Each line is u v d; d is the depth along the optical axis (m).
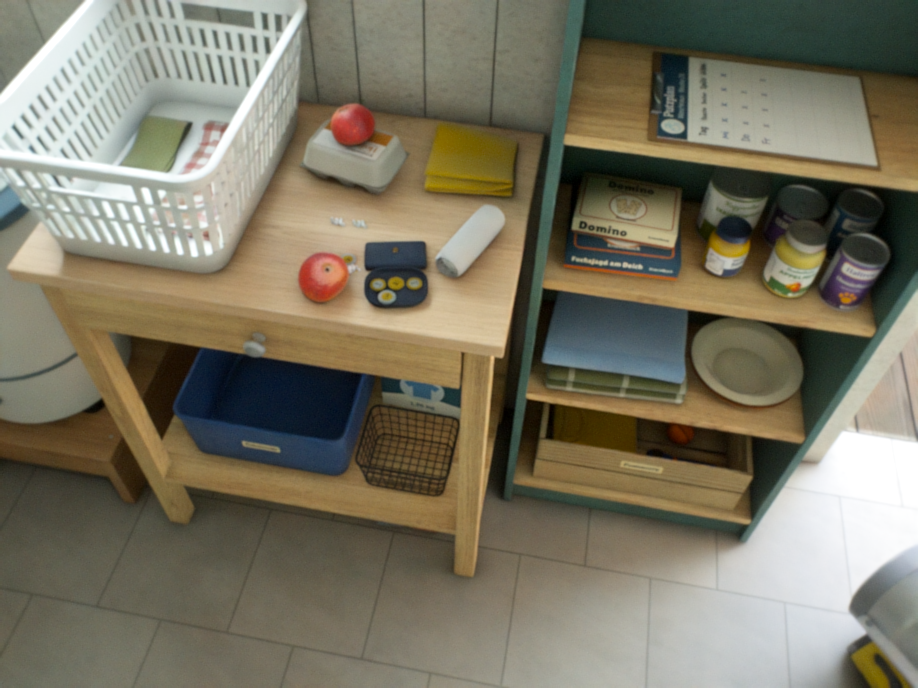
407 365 1.263
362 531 1.935
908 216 1.279
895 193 1.344
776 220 1.410
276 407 1.882
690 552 1.920
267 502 1.976
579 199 1.392
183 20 1.389
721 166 1.405
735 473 1.757
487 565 1.889
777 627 1.814
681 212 1.498
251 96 1.156
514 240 1.301
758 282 1.393
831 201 1.462
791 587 1.873
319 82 1.480
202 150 1.398
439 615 1.814
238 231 1.260
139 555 1.886
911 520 1.984
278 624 1.794
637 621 1.816
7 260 1.467
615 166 1.489
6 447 1.827
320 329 1.233
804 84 1.231
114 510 1.954
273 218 1.320
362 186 1.373
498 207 1.348
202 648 1.759
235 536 1.920
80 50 1.283
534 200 1.601
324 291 1.186
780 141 1.144
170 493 1.816
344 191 1.364
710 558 1.912
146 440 1.654
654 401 1.638
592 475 1.869
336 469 1.750
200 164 1.374
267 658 1.749
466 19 1.334
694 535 1.947
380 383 1.935
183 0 1.364
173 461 1.793
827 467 2.071
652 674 1.746
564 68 1.068
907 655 1.550
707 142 1.139
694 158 1.143
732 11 1.232
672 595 1.855
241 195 1.228
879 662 1.659
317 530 1.934
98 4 1.317
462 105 1.463
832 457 2.090
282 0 1.334
